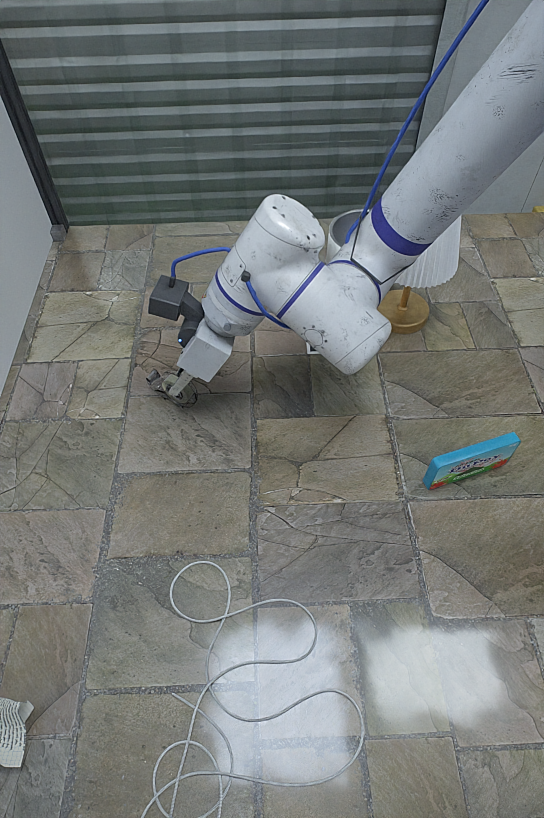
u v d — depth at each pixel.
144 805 0.633
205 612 0.763
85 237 1.283
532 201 2.224
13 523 0.847
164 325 1.105
